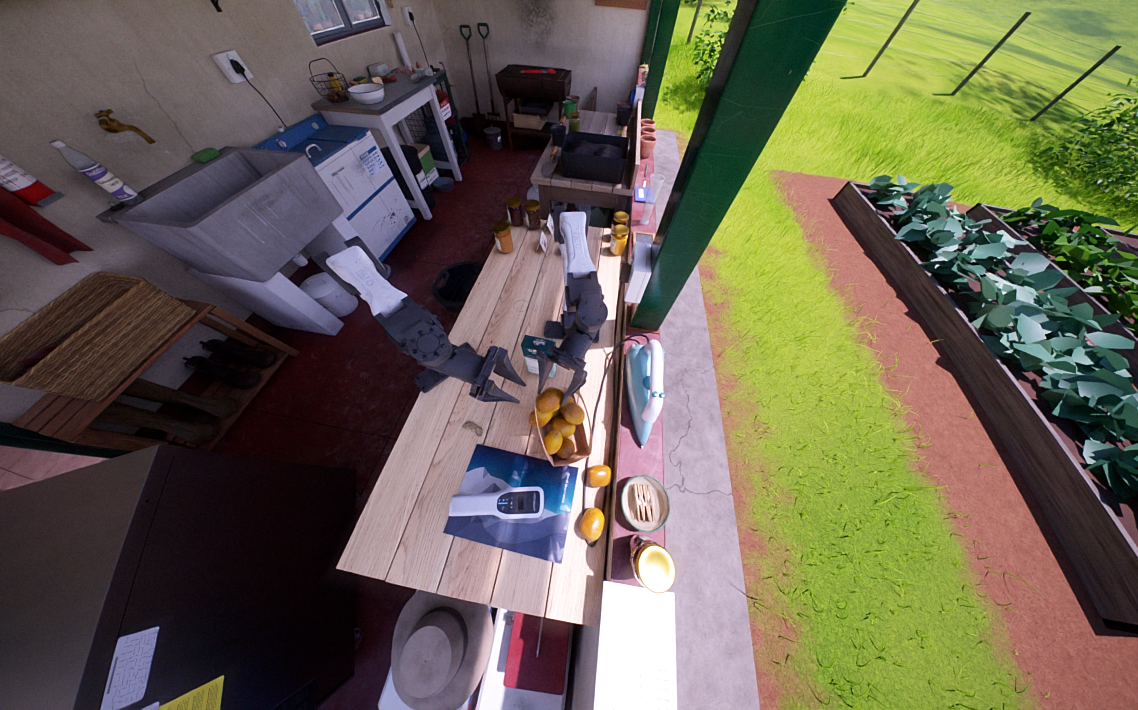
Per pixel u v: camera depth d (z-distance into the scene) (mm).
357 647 942
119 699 421
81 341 865
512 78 2726
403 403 1510
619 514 569
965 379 1780
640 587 501
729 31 342
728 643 1031
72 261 935
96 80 942
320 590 884
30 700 366
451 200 2671
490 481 649
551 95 2837
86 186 968
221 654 585
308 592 842
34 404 905
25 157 827
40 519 503
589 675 565
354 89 1761
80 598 445
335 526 1034
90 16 894
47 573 458
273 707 640
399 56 2371
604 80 2994
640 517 544
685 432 1502
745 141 382
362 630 997
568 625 752
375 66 2054
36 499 521
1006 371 1595
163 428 1195
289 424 1410
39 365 782
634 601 490
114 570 474
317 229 1469
